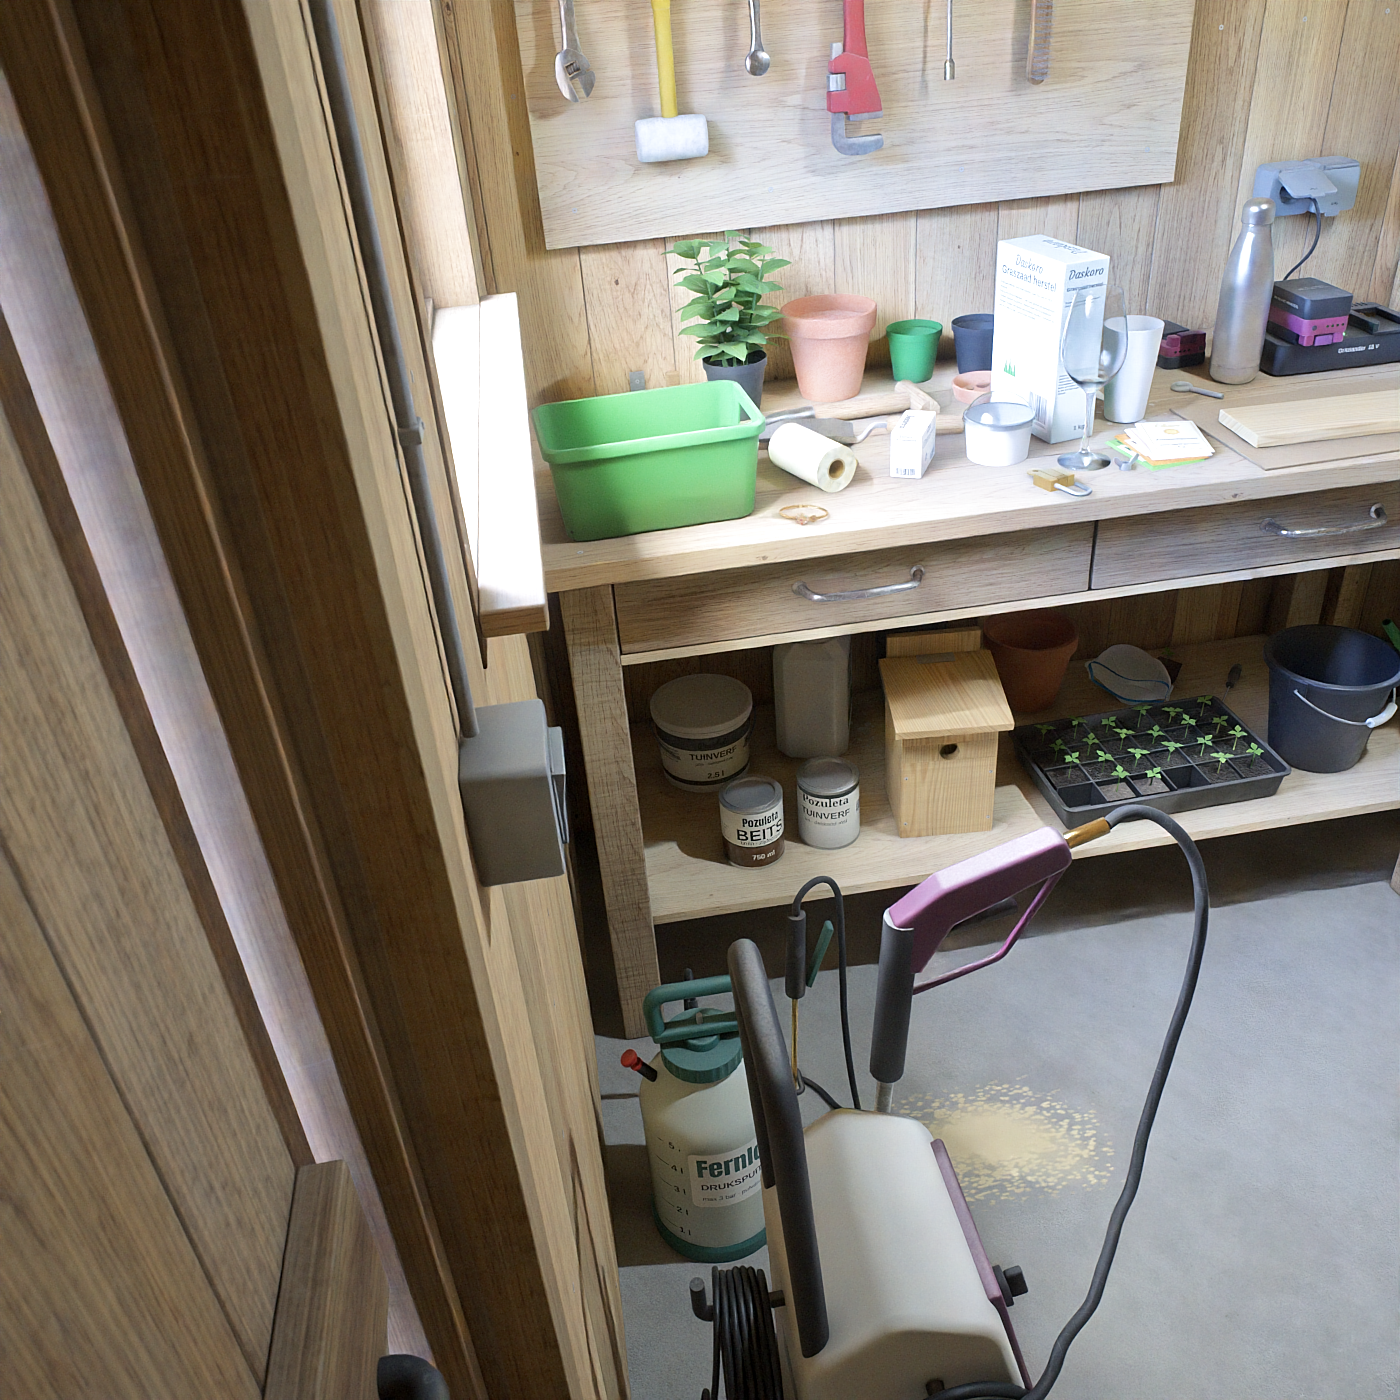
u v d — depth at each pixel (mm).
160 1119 399
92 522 413
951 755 1951
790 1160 908
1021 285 1711
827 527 1559
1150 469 1638
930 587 1667
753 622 1655
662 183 1860
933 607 1684
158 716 454
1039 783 2080
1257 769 2036
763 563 1554
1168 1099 1850
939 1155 1192
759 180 1878
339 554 432
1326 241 2091
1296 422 1682
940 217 1976
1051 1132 1816
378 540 448
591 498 1536
